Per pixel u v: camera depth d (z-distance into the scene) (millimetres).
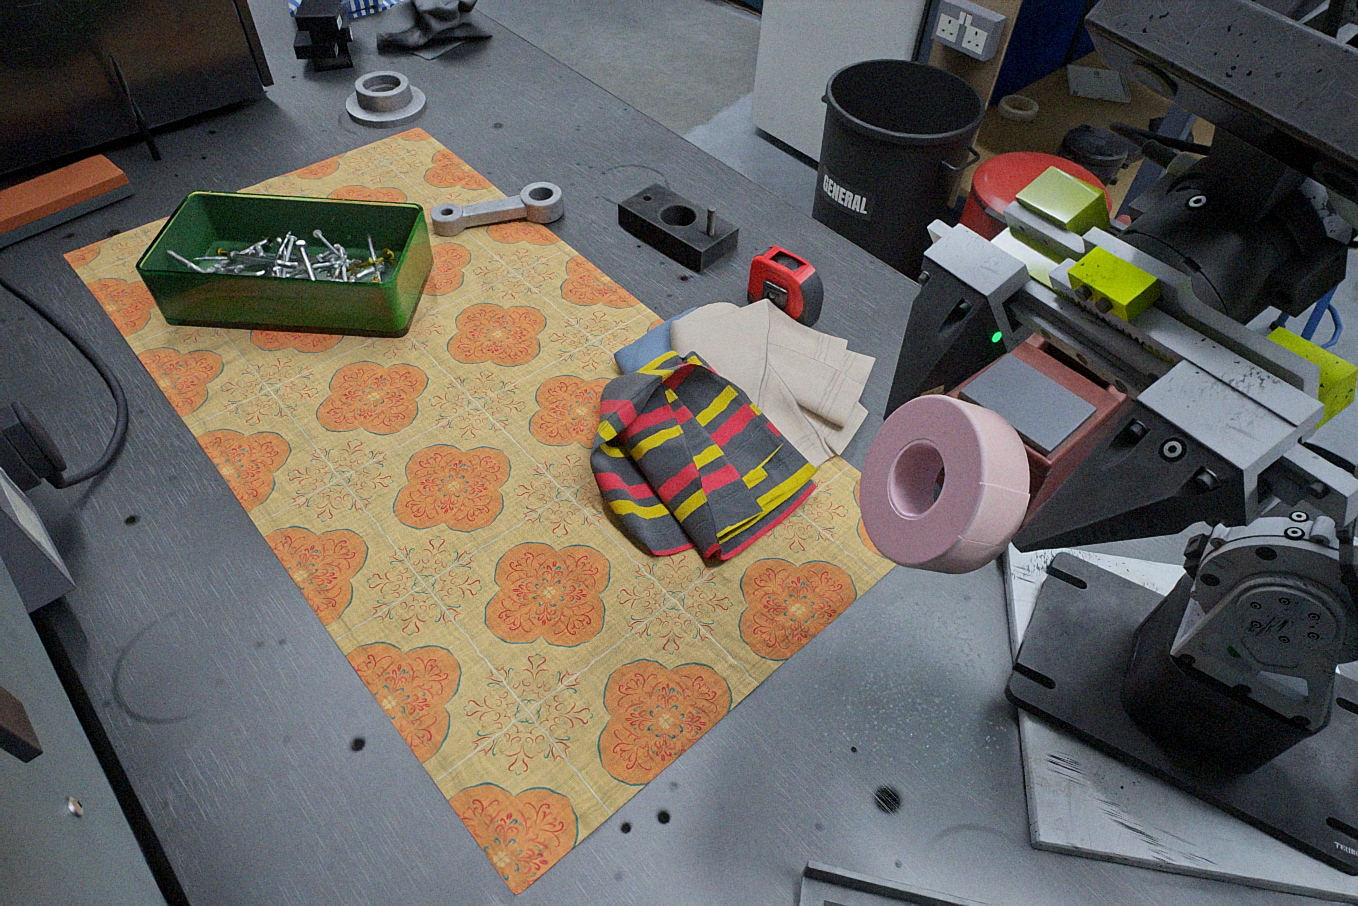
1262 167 282
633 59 3034
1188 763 513
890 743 536
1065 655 556
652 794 509
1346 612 408
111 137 902
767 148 2688
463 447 675
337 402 700
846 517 646
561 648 567
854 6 2211
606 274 823
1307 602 408
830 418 690
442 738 524
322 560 602
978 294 352
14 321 746
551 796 505
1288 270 301
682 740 530
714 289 816
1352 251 2465
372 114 975
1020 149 2325
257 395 701
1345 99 240
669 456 642
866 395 733
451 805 499
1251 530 425
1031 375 601
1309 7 289
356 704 537
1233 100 258
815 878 478
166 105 919
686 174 942
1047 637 564
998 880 487
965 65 1992
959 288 360
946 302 363
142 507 626
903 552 336
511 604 586
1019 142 2349
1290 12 262
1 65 804
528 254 836
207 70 926
